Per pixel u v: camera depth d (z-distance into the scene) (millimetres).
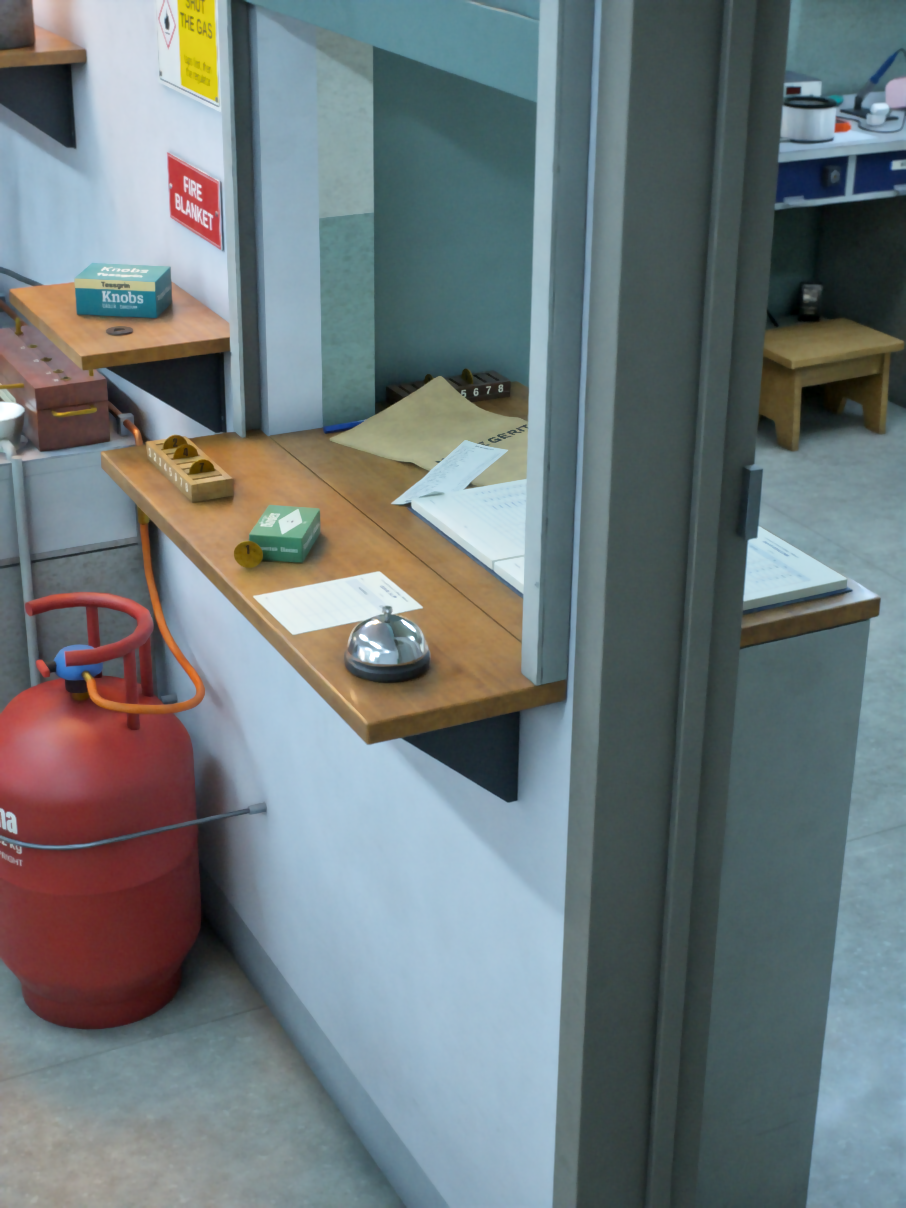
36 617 3012
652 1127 2103
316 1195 2612
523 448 2489
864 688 3990
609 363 1722
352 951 2603
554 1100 2113
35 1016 2960
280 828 2780
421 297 2651
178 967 2976
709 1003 2080
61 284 2750
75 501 2969
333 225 2464
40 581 2992
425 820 2296
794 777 2138
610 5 1617
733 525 1844
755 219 1723
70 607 2878
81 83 2993
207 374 2647
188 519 2268
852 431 5416
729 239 1704
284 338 2492
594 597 1823
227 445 2496
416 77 2526
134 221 2880
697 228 1699
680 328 1731
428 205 2603
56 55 2922
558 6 1630
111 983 2865
